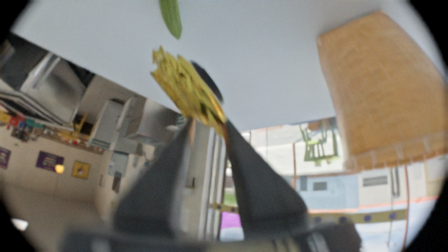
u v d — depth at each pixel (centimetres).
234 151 9.1
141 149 215.5
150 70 47.2
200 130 140.0
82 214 244.1
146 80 52.7
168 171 7.0
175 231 5.0
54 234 119.1
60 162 327.1
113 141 215.9
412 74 11.7
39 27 23.4
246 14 27.3
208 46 37.1
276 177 6.7
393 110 13.5
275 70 43.5
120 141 199.3
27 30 22.5
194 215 104.8
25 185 225.0
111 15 26.4
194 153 133.0
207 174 117.3
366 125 17.4
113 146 193.8
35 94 55.3
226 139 11.8
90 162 399.0
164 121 156.1
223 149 137.9
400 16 16.0
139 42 35.6
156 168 7.2
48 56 56.7
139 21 29.1
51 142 319.1
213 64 43.7
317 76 42.9
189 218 106.5
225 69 45.5
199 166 122.7
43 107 63.9
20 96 46.9
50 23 23.6
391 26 15.1
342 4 19.9
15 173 210.7
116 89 213.8
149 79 52.1
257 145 461.3
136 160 199.2
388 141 13.5
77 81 93.8
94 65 43.6
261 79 48.4
